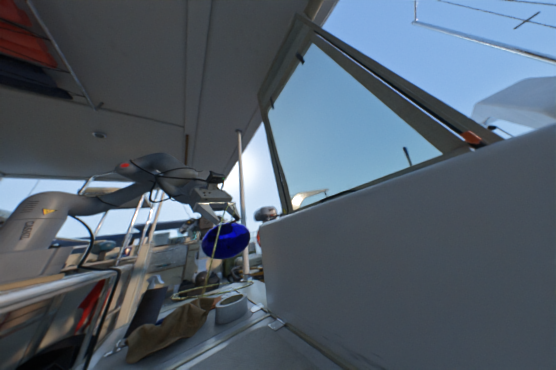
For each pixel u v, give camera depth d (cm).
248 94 124.9
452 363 15.4
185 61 95.3
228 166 231.5
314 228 34.7
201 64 96.5
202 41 85.8
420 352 17.5
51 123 118.2
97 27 75.3
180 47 88.4
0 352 89.6
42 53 73.0
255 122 153.5
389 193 22.7
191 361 30.7
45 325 100.3
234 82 113.4
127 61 90.1
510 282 13.4
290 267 40.0
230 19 81.0
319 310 30.2
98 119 122.1
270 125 89.2
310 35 65.8
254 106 137.4
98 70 91.8
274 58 100.5
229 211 40.3
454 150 23.1
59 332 102.8
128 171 46.0
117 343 39.9
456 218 16.7
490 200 15.0
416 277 18.7
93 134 131.9
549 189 12.6
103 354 38.8
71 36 76.6
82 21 72.6
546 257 12.3
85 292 117.2
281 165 70.7
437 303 16.9
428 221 18.6
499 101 82.0
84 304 111.8
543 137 13.2
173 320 41.4
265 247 53.7
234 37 88.4
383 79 34.8
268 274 49.1
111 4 69.4
